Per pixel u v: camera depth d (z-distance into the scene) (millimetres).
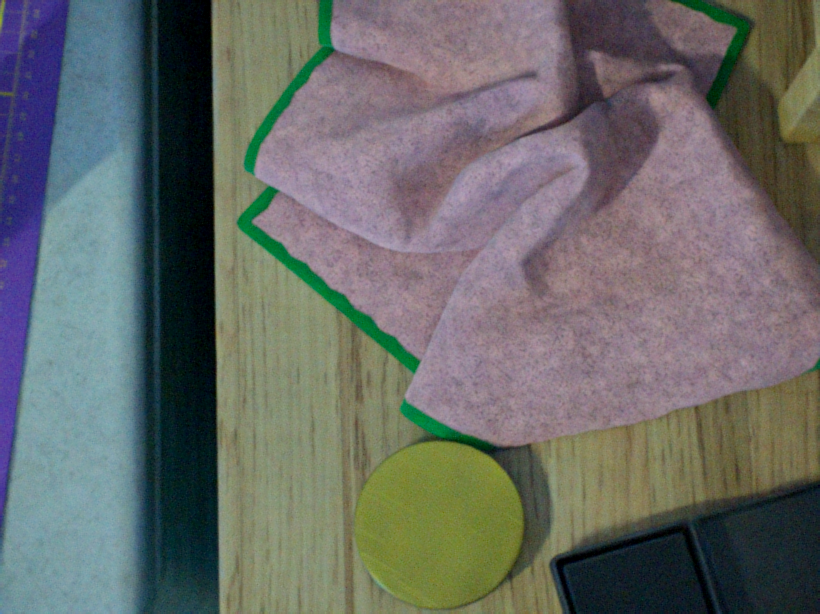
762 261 809
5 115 903
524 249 800
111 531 870
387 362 825
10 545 868
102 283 891
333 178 816
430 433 819
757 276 809
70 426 878
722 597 802
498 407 806
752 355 810
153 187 967
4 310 885
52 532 869
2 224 893
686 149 821
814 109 793
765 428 821
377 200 815
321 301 830
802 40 854
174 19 1068
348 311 827
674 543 796
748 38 854
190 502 1076
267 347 826
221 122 844
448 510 799
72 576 866
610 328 809
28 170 898
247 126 844
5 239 892
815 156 844
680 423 821
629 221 827
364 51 839
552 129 789
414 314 826
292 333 827
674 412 822
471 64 837
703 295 812
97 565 867
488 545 797
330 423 820
